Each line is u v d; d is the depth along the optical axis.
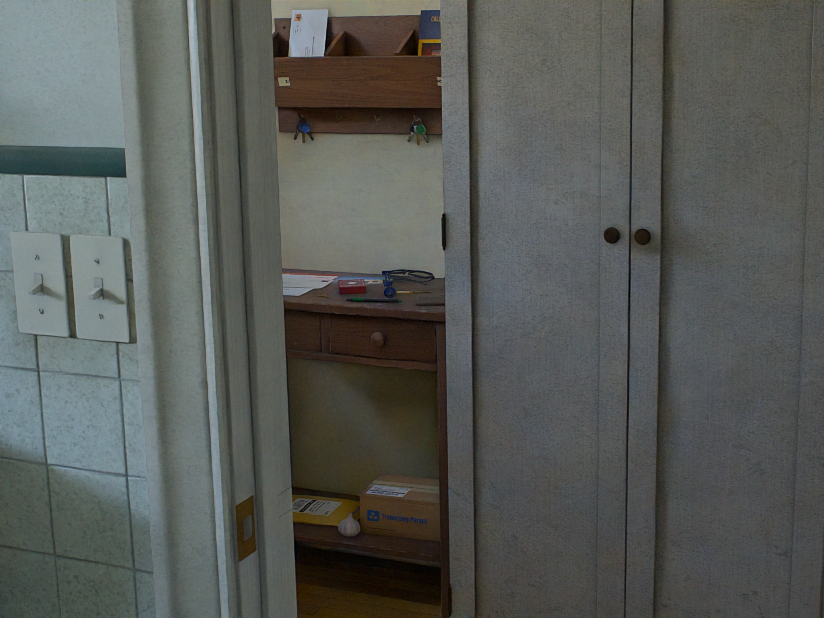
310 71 3.469
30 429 1.546
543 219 2.911
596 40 2.786
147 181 1.401
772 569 2.864
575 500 3.015
